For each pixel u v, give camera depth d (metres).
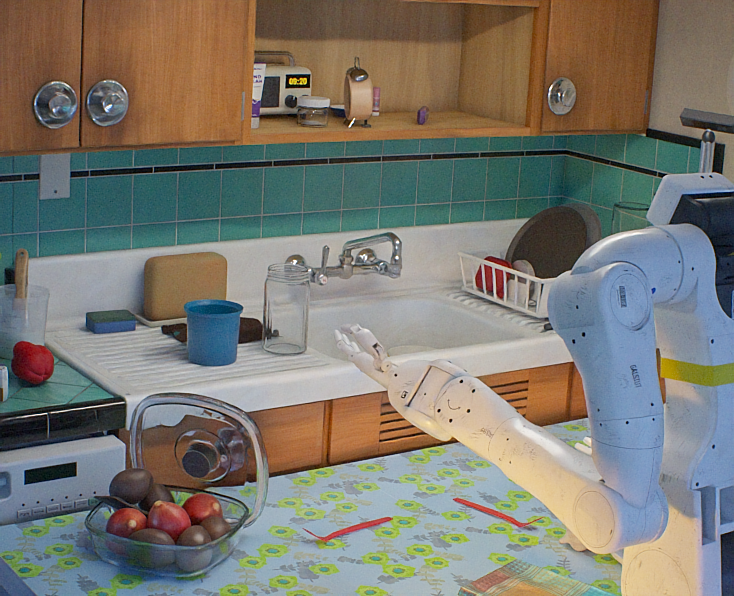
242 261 3.277
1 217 2.940
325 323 3.368
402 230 3.525
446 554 2.401
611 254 1.756
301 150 3.328
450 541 2.455
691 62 3.412
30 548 2.310
